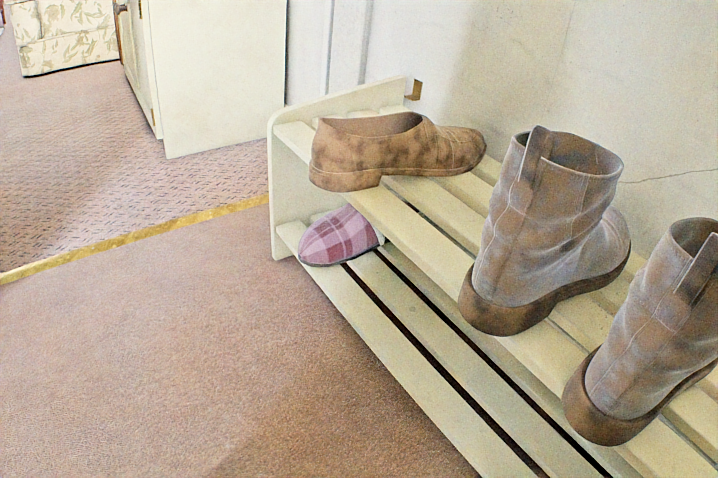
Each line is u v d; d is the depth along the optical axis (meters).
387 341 0.602
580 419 0.283
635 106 0.464
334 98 0.699
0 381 0.522
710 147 0.403
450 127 0.622
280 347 0.672
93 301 0.684
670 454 0.280
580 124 0.536
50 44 1.559
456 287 0.412
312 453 0.538
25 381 0.534
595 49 0.481
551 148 0.275
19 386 0.525
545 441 0.495
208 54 1.002
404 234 0.470
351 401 0.611
